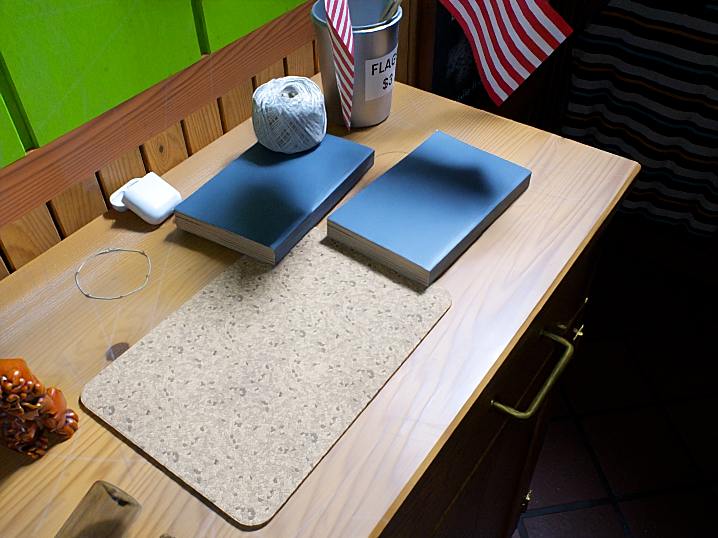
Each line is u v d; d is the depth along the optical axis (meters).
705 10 1.243
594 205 0.652
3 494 0.448
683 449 1.473
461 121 0.763
